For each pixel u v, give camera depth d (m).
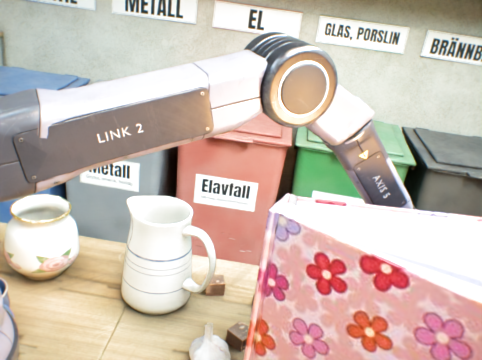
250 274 0.975
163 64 2.476
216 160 2.010
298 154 1.995
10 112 0.408
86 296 0.859
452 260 0.515
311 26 2.327
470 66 2.318
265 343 0.602
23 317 0.795
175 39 2.421
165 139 0.462
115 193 2.145
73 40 2.479
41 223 0.826
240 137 1.935
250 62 0.475
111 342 0.770
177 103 0.452
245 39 2.384
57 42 2.492
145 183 2.105
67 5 2.411
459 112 2.406
